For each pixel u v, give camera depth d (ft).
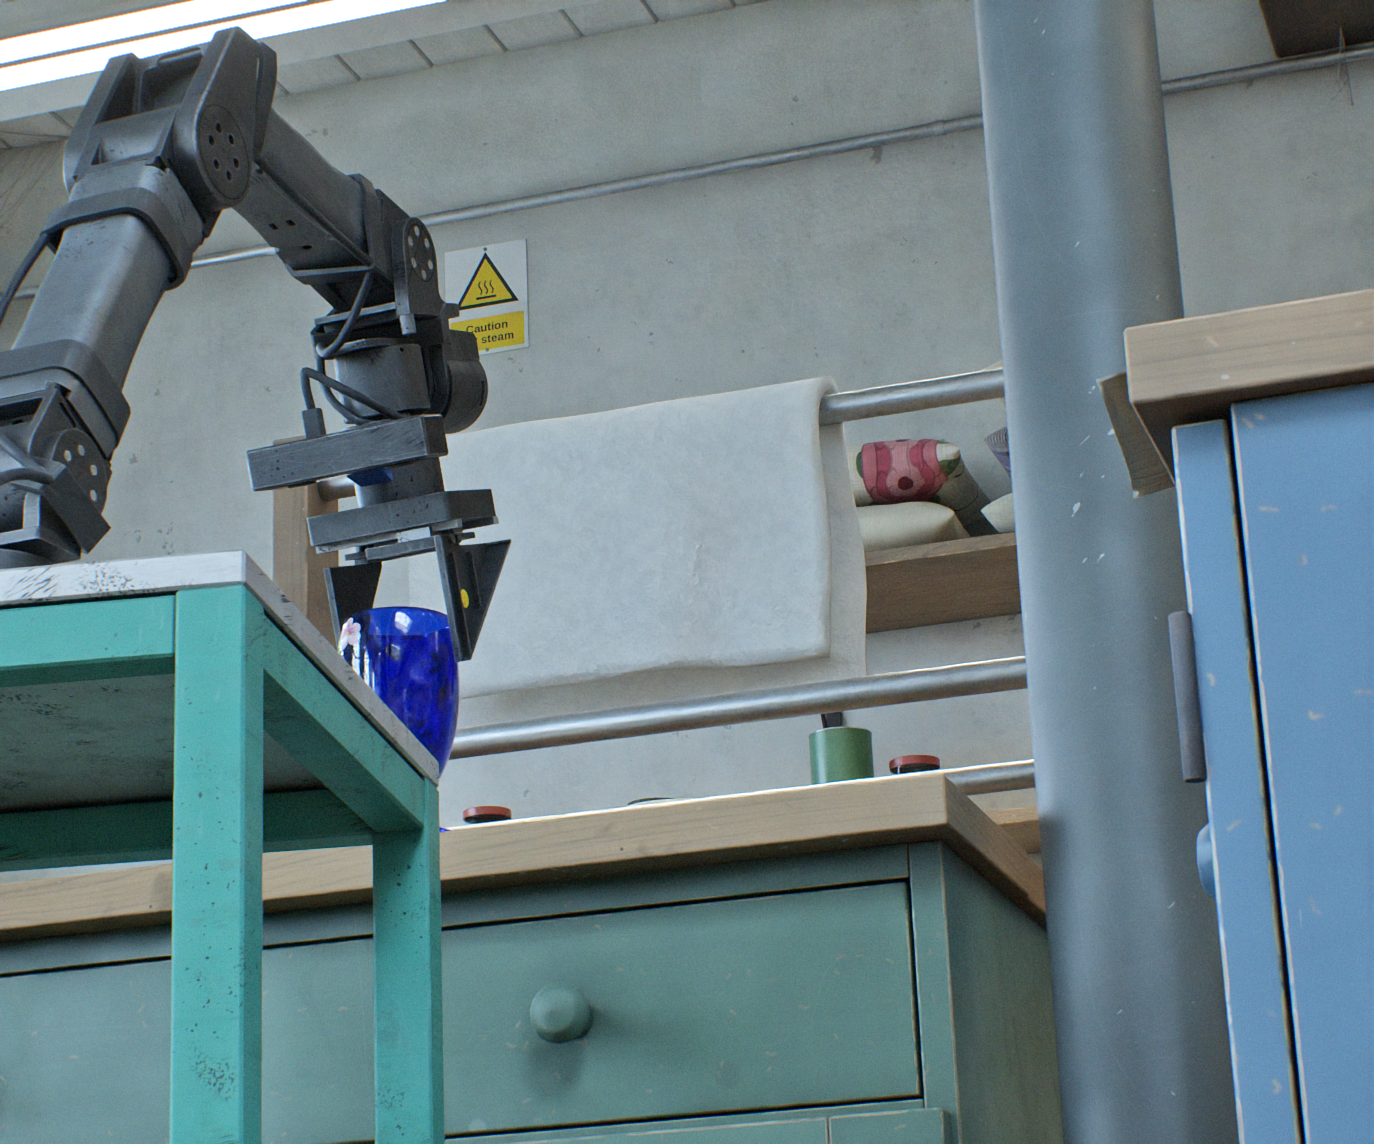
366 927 5.943
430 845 5.208
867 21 16.712
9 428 4.954
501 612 8.507
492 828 5.797
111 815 5.296
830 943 5.632
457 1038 5.816
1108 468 5.667
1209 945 5.409
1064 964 5.485
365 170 17.486
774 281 16.442
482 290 17.002
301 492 8.874
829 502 8.524
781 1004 5.629
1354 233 15.464
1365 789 3.322
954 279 16.105
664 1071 5.665
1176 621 3.446
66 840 5.295
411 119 17.484
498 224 17.099
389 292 6.280
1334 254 15.467
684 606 8.314
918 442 14.844
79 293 5.211
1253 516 3.450
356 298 6.151
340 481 8.929
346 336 6.170
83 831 5.295
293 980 5.961
